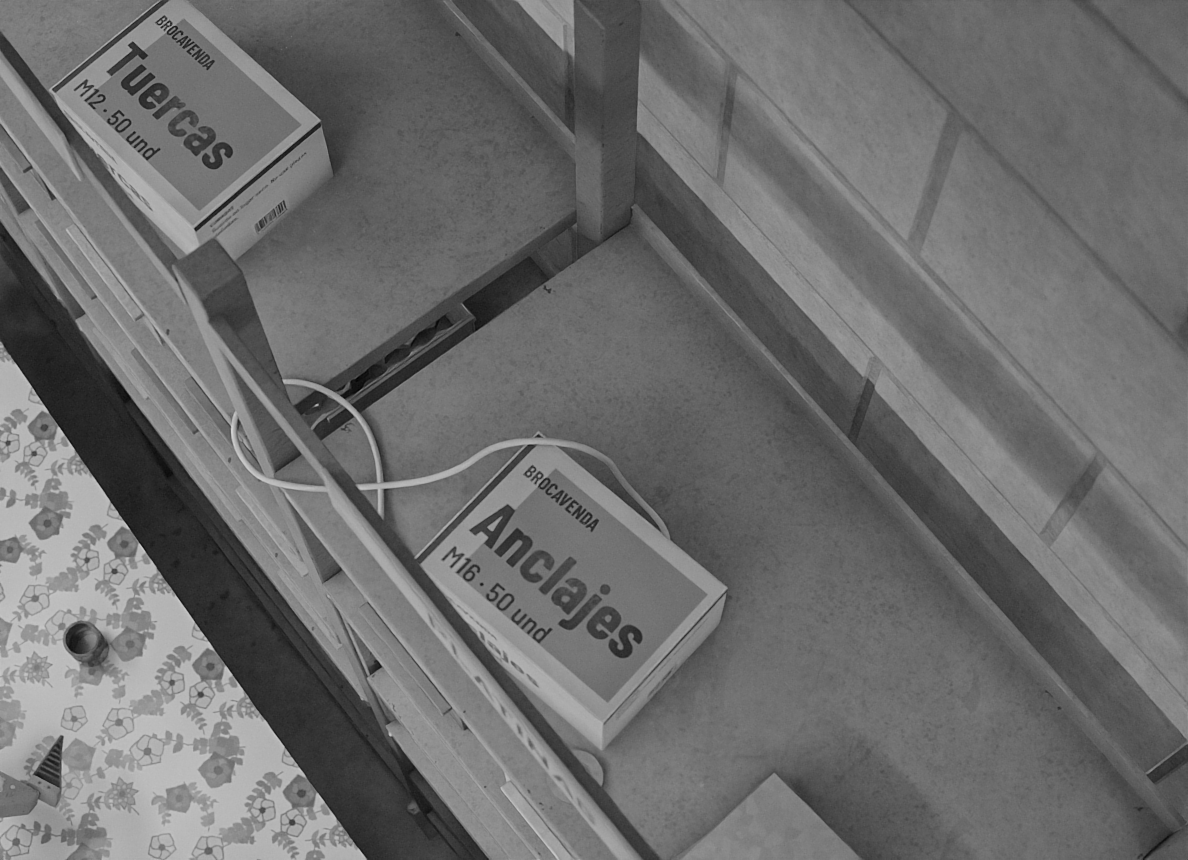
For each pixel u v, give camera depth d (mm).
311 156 1705
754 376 1701
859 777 1580
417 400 1691
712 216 1751
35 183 2120
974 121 1254
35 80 1445
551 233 1761
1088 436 1398
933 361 1546
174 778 2516
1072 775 1581
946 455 1644
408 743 2556
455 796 2532
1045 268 1297
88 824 2493
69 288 2429
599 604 1526
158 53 1694
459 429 1682
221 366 1489
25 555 2619
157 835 2489
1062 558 1572
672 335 1714
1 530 2630
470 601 1526
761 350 1677
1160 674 1555
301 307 1720
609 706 1498
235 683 2561
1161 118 1073
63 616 2590
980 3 1157
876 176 1425
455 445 1677
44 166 1768
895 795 1575
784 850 1524
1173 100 1053
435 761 2243
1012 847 1560
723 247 1777
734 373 1702
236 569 3322
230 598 3429
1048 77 1146
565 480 1561
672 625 1520
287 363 1702
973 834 1564
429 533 1650
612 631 1518
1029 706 1601
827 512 1659
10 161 2129
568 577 1533
